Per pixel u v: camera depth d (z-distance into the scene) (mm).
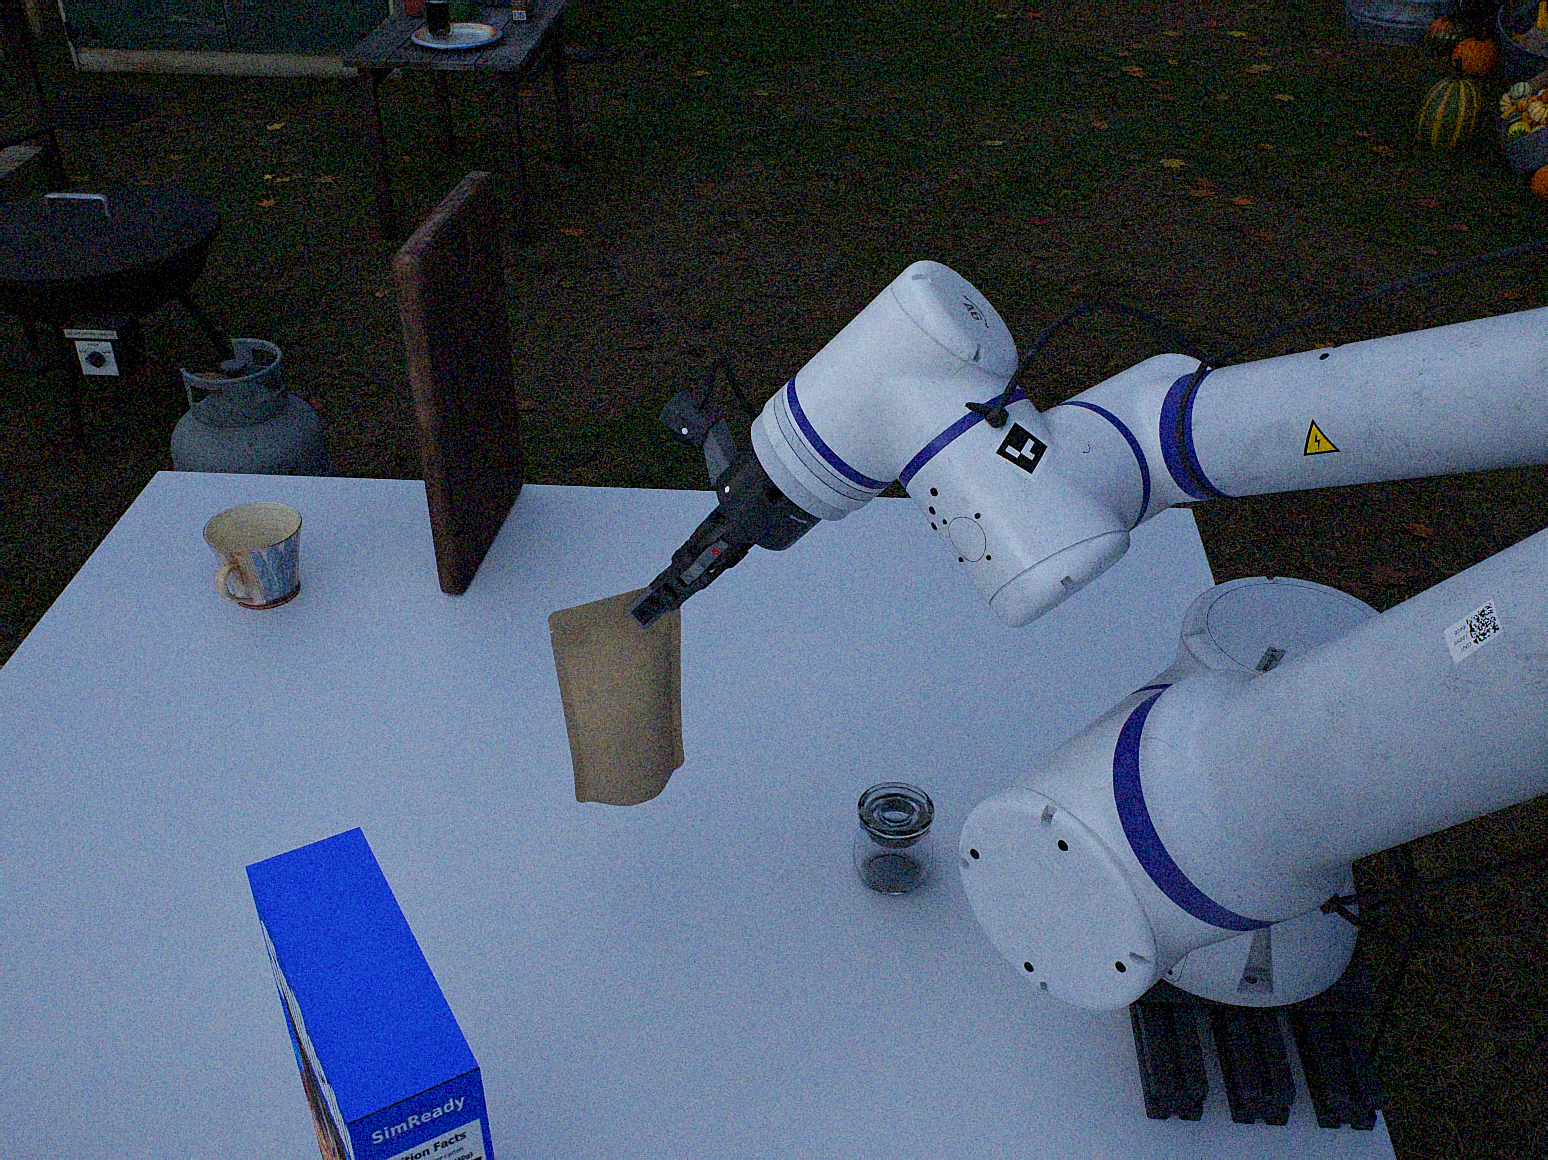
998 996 1238
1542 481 3537
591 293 4399
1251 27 6917
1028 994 1240
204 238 3562
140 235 3501
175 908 1312
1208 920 910
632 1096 1156
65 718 1523
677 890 1333
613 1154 1114
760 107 5876
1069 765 983
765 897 1327
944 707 1546
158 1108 1144
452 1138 818
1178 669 1090
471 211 1609
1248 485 973
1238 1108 1131
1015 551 949
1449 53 6432
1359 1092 1120
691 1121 1138
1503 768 735
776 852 1373
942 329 951
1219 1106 1151
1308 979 1166
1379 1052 2189
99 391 3839
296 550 1669
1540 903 2431
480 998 1233
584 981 1248
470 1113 816
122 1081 1164
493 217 1684
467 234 1605
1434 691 743
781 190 5101
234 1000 1230
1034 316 4290
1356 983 1192
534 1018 1216
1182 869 887
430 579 1732
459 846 1377
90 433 3670
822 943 1284
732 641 1637
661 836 1389
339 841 941
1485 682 719
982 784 1450
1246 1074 1127
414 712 1534
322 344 4108
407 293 1492
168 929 1292
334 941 874
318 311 4286
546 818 1408
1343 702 793
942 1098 1156
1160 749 898
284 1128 1131
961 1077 1172
